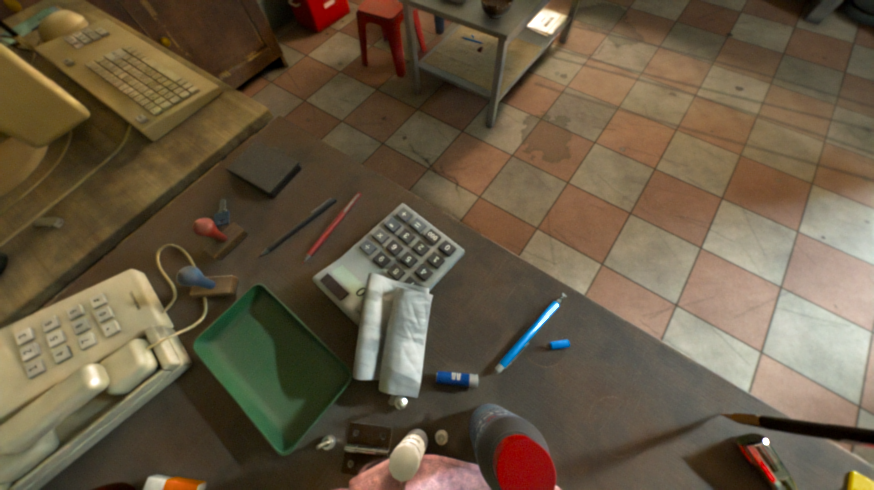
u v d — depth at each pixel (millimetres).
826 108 1451
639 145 1414
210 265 421
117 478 321
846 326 1044
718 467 299
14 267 435
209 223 381
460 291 387
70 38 624
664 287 1132
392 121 1557
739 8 1803
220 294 389
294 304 391
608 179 1344
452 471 305
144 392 332
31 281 425
